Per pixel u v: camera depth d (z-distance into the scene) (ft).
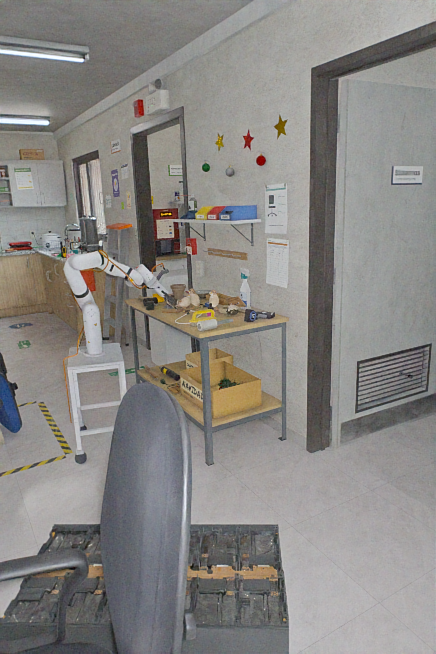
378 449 9.437
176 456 2.296
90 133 18.305
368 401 9.653
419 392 10.341
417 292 9.660
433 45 6.162
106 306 17.457
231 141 10.110
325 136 7.985
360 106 8.015
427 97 8.691
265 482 8.464
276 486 8.335
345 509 7.656
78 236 18.712
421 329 9.958
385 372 10.436
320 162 8.042
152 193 17.845
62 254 18.254
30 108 17.171
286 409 9.924
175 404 2.691
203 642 5.060
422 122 8.760
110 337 18.121
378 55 6.666
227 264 11.052
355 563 6.520
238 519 7.505
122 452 3.054
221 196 10.807
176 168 18.116
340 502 7.836
